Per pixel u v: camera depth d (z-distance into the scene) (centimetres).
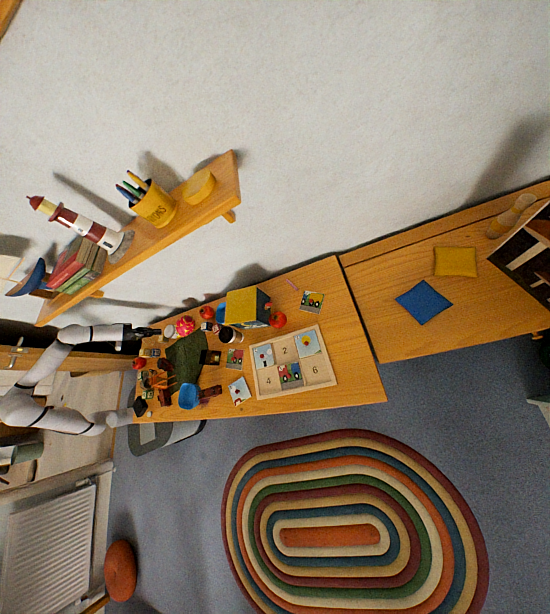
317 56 25.6
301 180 44.1
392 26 23.1
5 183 32.5
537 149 42.6
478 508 62.9
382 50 25.5
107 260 44.7
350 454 87.0
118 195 40.0
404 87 30.0
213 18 20.9
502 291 47.7
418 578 62.2
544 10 20.5
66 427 71.8
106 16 18.8
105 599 109.9
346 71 27.5
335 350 58.9
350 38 24.1
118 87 25.0
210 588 90.7
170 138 32.3
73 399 217.8
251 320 61.0
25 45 18.8
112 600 110.7
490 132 38.1
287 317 70.1
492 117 35.2
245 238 59.4
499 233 49.1
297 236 62.3
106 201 40.7
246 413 64.6
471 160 44.3
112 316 95.6
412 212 59.4
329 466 88.6
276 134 34.6
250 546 90.5
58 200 38.1
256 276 81.9
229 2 19.9
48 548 99.1
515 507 58.5
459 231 57.1
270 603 77.9
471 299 50.4
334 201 51.3
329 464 88.8
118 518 131.9
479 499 63.7
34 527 98.1
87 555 113.2
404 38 24.3
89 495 127.8
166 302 91.0
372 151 39.9
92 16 18.5
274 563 83.4
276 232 59.1
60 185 35.5
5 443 221.8
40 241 46.5
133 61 23.0
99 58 21.9
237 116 31.1
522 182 52.6
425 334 52.7
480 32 23.6
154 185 32.0
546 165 47.3
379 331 58.3
